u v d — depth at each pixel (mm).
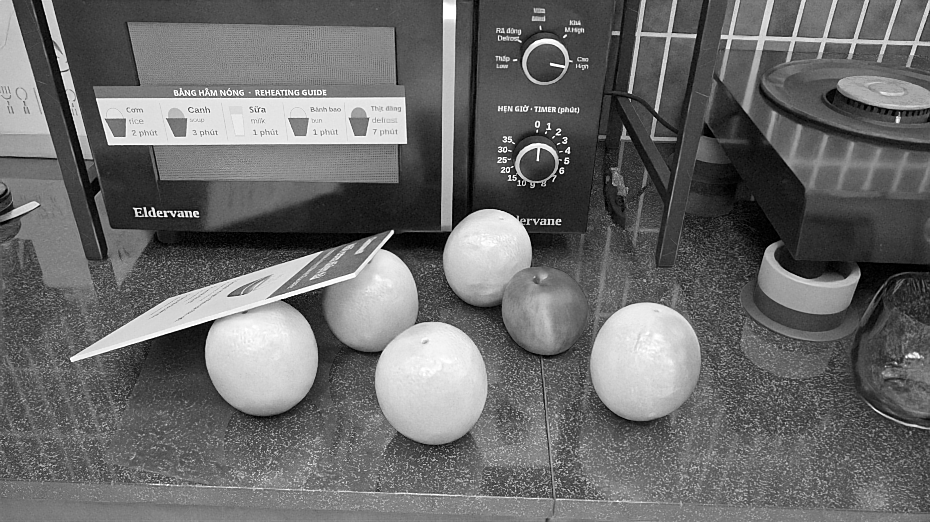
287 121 637
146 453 511
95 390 562
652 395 505
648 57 937
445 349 482
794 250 622
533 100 634
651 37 924
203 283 685
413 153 656
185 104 627
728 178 896
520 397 568
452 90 580
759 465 517
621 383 510
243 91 623
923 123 719
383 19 595
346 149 657
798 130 687
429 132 646
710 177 896
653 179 749
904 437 544
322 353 606
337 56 611
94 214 692
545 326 574
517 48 610
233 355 497
